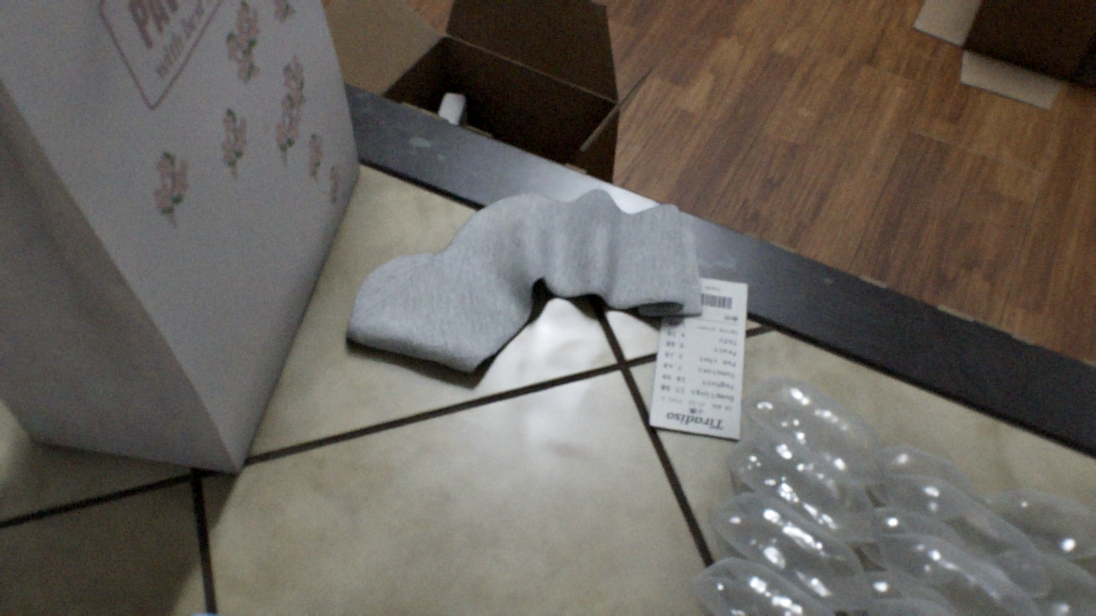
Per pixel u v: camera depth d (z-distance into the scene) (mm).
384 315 668
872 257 1295
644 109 1465
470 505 597
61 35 398
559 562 575
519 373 657
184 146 492
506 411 638
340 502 596
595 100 1105
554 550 580
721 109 1468
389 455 616
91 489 598
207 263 525
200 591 560
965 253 1303
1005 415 644
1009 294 1261
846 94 1495
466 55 1164
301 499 597
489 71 1162
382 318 665
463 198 753
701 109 1467
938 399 651
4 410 631
